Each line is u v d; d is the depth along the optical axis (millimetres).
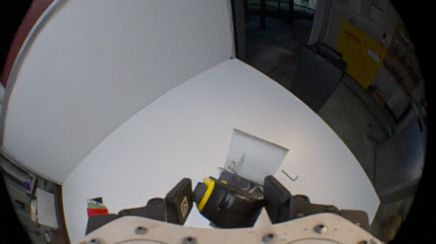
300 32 2045
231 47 693
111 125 576
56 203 291
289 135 420
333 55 626
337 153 325
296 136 411
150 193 388
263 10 2402
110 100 489
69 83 278
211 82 653
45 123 228
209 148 454
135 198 379
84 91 360
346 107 1107
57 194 359
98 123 508
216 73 692
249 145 274
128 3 250
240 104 539
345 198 220
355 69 1174
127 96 542
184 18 433
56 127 301
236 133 279
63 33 132
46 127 240
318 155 349
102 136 571
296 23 1949
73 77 282
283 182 337
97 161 504
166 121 560
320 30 1418
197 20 471
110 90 459
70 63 237
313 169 329
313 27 1515
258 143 261
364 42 657
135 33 365
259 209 77
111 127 583
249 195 84
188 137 494
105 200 375
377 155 544
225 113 526
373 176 498
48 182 342
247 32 2790
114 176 442
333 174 291
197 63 662
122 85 487
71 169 484
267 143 250
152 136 528
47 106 215
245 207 73
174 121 551
